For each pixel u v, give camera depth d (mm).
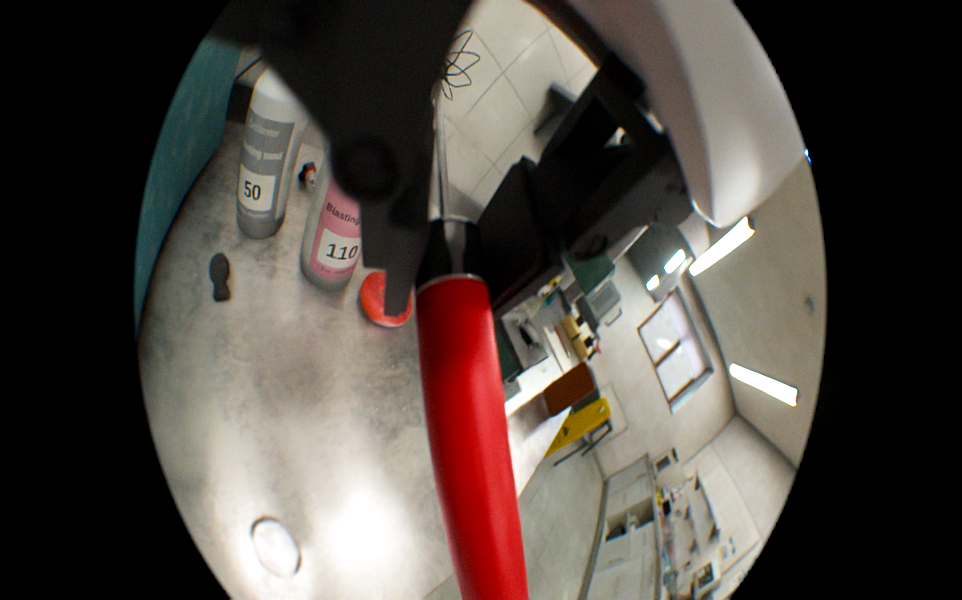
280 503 72
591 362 2930
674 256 1183
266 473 75
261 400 105
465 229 56
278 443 101
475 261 55
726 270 1004
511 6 266
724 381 1363
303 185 261
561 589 829
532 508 1292
